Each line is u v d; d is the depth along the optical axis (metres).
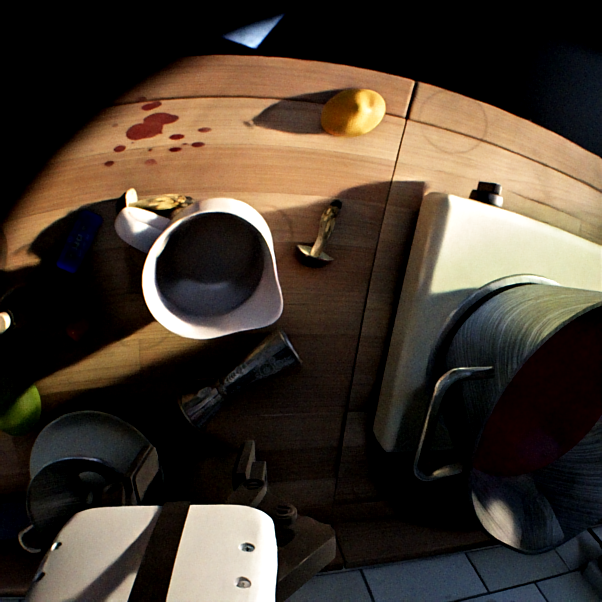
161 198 0.245
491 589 0.556
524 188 0.366
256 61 0.202
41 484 0.306
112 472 0.339
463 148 0.319
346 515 0.576
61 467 0.312
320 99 0.248
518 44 0.785
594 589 0.587
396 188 0.331
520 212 0.384
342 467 0.522
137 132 0.205
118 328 0.312
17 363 0.274
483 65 0.832
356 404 0.473
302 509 0.540
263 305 0.263
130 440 0.378
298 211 0.316
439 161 0.323
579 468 0.461
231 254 0.315
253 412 0.429
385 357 0.448
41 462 0.338
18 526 0.360
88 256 0.256
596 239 0.433
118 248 0.266
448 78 0.849
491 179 0.350
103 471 0.345
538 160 0.346
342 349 0.424
